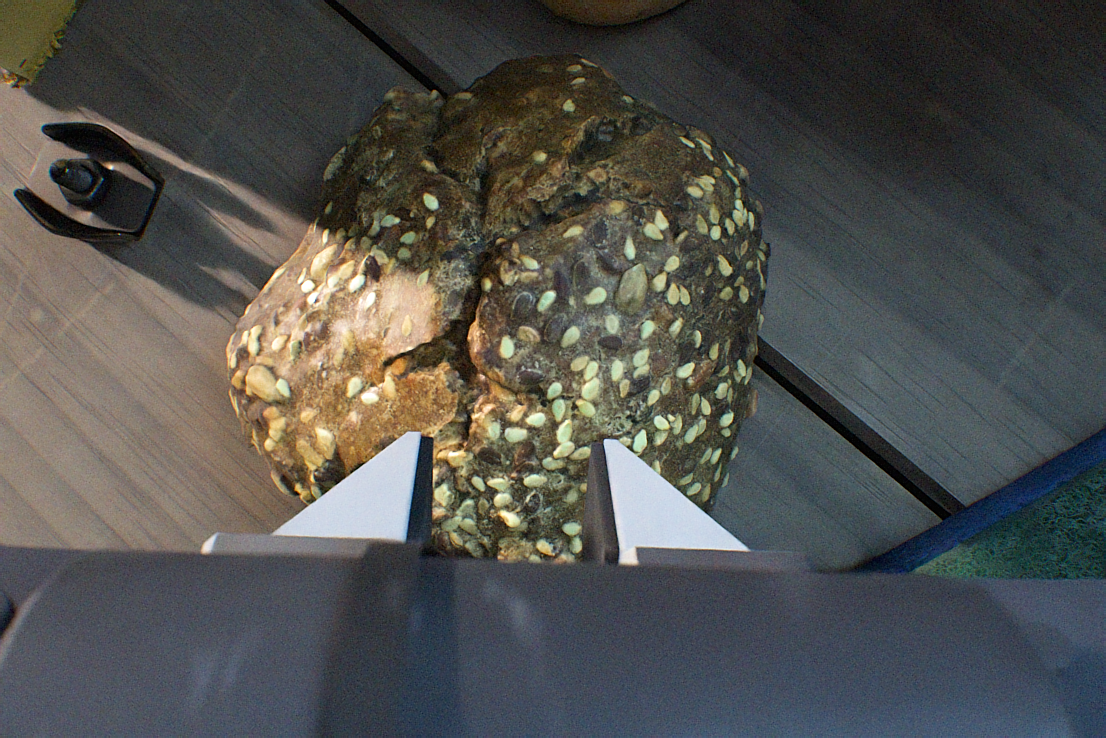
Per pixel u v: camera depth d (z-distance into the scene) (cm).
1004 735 6.0
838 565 21.2
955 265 21.5
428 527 14.5
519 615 6.6
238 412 20.8
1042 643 9.0
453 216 18.6
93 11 23.5
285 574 6.9
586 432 17.9
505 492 18.3
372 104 22.8
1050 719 6.1
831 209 21.8
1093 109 21.5
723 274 18.9
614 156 18.8
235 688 5.9
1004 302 21.3
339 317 19.3
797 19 22.2
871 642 6.6
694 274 18.5
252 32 23.2
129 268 22.9
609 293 18.1
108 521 22.5
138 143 23.1
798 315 21.7
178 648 6.1
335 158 21.3
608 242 18.1
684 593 7.0
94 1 23.5
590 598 6.8
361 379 19.0
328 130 22.8
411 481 13.5
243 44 23.1
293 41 23.1
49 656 6.0
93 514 22.5
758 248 20.3
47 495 22.6
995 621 6.8
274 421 19.8
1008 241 21.4
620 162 18.8
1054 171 21.5
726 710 6.0
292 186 22.8
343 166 21.1
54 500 22.6
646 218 18.3
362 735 5.6
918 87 21.9
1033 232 21.4
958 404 21.3
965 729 6.0
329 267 19.5
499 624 6.5
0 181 23.3
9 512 22.7
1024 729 6.1
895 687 6.2
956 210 21.6
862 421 21.4
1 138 23.4
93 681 5.8
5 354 23.0
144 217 22.6
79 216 22.7
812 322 21.6
